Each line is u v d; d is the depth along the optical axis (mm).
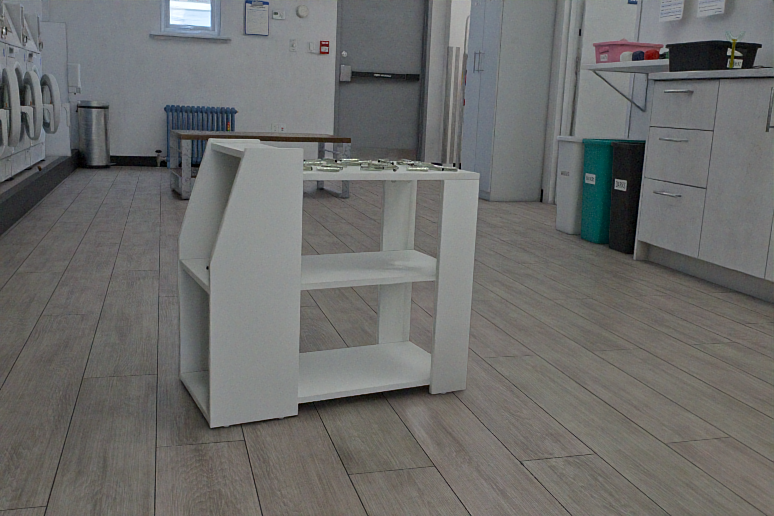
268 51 7504
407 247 2138
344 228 4329
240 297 1622
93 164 6968
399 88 8027
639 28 4714
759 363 2266
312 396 1762
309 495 1398
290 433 1652
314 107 7736
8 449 1523
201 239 1872
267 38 7477
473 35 6082
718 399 1963
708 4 4027
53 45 6204
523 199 5937
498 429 1720
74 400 1776
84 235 3796
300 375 1886
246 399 1673
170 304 2617
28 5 6468
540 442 1663
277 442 1607
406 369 1962
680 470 1561
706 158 3271
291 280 1667
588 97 5706
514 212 5305
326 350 2082
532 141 5862
